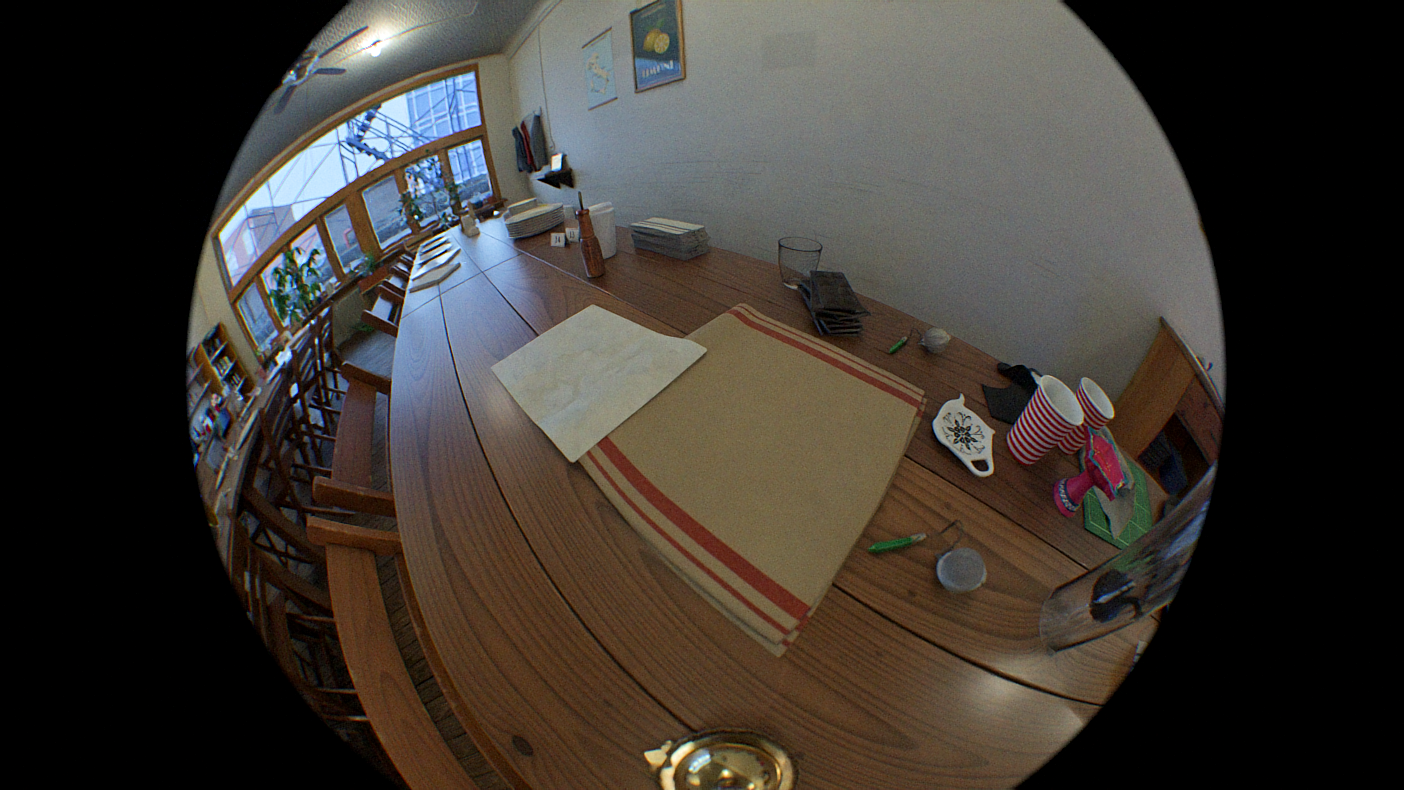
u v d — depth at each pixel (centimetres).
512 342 46.7
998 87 42.0
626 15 112.4
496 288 67.1
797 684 13.8
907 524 22.3
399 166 206.7
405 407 35.6
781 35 84.5
